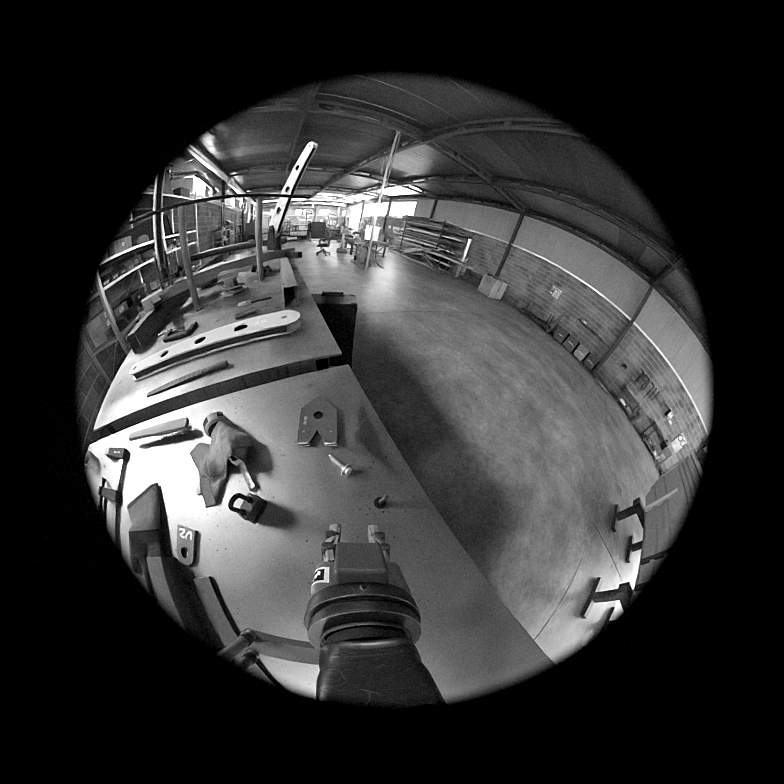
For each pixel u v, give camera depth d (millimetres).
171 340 501
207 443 328
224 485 285
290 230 9231
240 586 154
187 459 276
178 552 123
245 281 1076
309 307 889
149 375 351
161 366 386
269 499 306
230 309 758
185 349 444
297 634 121
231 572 166
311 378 565
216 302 794
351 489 374
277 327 650
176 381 385
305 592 197
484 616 189
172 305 656
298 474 365
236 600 127
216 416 326
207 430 305
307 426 436
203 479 264
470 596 231
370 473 410
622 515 934
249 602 137
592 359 4592
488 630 158
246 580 169
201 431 339
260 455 364
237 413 413
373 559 84
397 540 316
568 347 5383
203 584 109
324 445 430
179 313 653
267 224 9137
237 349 572
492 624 170
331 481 375
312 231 9391
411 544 313
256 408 442
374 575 71
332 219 21030
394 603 58
